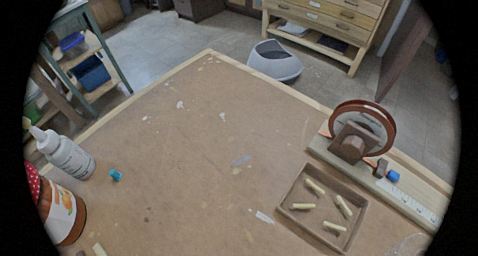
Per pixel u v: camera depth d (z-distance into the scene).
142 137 0.264
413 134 1.150
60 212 0.150
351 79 1.489
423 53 1.859
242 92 0.314
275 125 0.273
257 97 0.307
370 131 0.181
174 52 1.756
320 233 0.185
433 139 1.119
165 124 0.277
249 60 1.373
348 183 0.219
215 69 0.353
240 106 0.296
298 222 0.180
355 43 1.293
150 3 2.473
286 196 0.211
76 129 1.221
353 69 1.435
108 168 0.234
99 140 0.261
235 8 2.260
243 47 1.773
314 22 1.384
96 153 0.248
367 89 1.418
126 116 0.288
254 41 1.841
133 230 0.189
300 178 0.223
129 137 0.264
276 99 0.304
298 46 1.785
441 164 0.998
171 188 0.219
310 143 0.240
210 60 0.372
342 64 1.615
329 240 0.180
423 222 0.171
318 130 0.253
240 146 0.253
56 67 0.866
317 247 0.179
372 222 0.189
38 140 0.157
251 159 0.241
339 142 0.209
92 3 1.842
